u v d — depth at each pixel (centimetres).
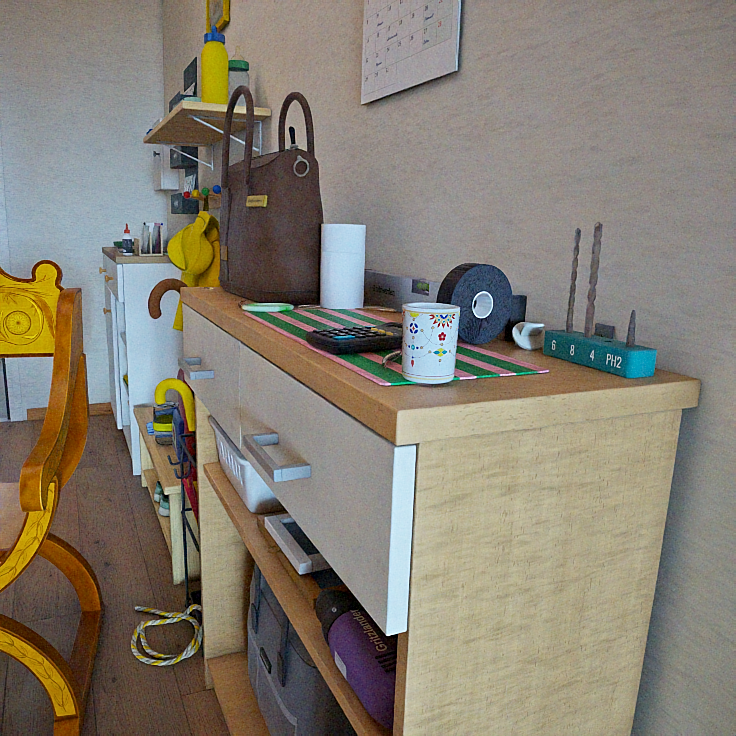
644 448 54.9
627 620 59.0
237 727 117.7
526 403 47.9
